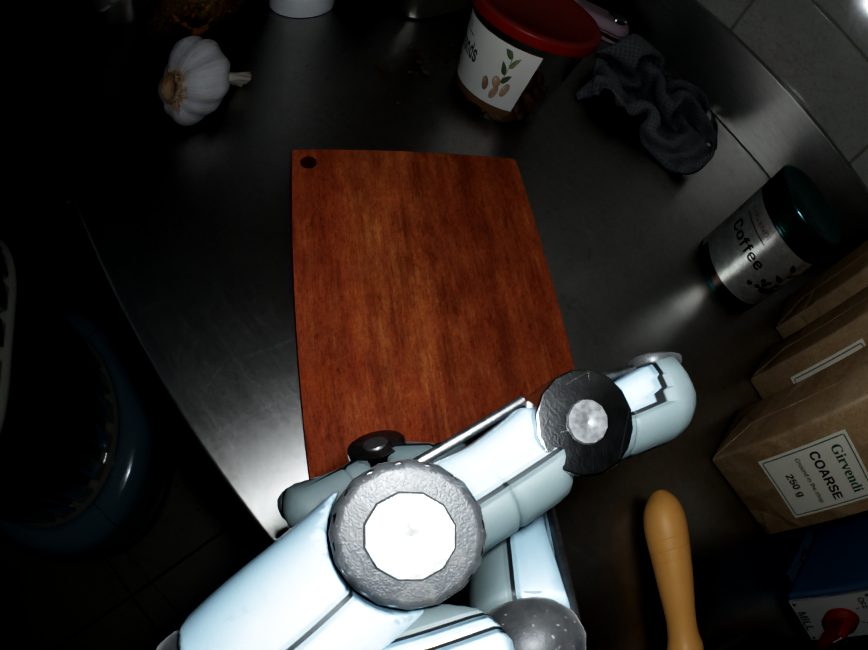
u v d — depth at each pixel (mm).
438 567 69
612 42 494
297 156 304
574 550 262
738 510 300
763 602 275
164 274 263
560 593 74
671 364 93
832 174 417
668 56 505
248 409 248
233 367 254
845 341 261
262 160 310
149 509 770
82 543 615
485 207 325
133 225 268
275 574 66
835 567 253
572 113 413
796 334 337
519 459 81
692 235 394
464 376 275
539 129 391
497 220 324
